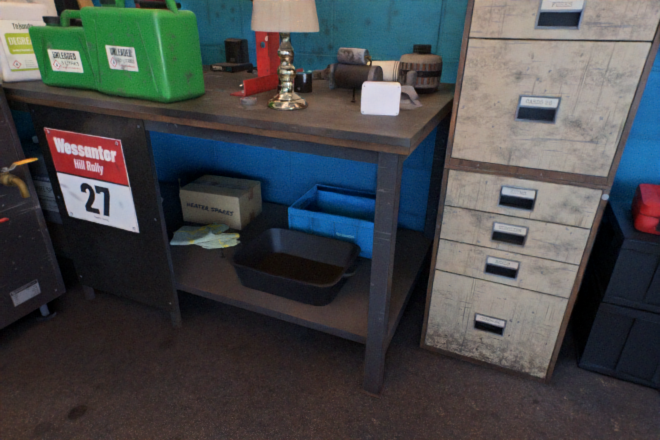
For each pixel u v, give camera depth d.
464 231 1.299
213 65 1.870
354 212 2.012
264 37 1.425
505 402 1.333
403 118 1.121
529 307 1.316
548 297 1.280
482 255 1.307
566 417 1.291
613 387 1.401
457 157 1.220
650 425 1.278
